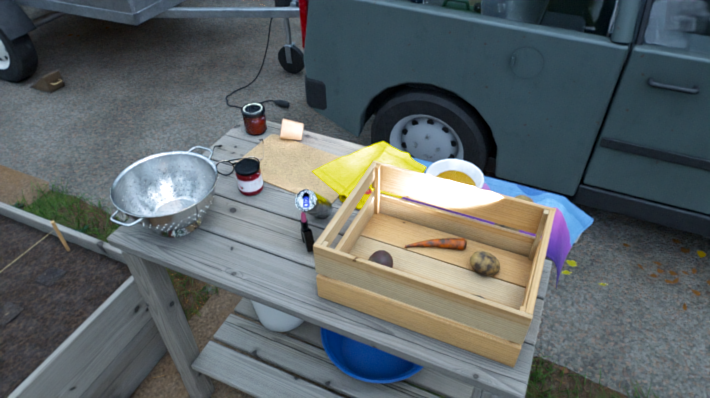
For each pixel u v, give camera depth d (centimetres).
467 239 118.9
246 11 296.1
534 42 180.1
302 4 210.6
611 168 198.3
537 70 185.4
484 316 88.9
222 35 392.2
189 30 399.0
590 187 207.9
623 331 191.1
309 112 307.8
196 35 391.9
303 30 218.3
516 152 211.0
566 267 215.0
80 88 328.6
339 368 140.9
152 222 110.1
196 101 317.0
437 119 220.0
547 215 104.3
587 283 208.5
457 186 110.9
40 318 151.4
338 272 98.7
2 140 283.8
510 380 93.1
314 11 208.6
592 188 207.6
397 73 210.8
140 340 167.6
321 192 132.2
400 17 194.9
